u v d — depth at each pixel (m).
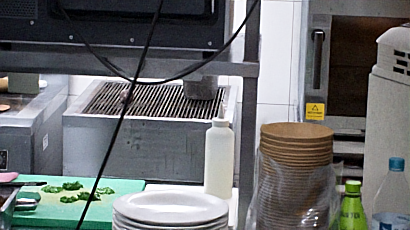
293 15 4.670
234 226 2.849
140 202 2.649
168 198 2.683
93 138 4.004
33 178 3.171
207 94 4.335
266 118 4.752
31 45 2.533
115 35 2.463
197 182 4.014
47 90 4.568
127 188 3.106
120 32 2.461
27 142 4.038
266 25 4.683
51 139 4.448
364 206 2.784
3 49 2.461
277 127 2.410
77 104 4.179
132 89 2.369
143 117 3.998
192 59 2.423
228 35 2.448
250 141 2.445
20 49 2.470
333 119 3.928
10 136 4.078
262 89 4.731
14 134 4.016
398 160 2.386
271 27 4.684
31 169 4.074
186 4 2.401
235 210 2.969
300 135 2.419
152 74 2.664
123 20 2.451
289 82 4.721
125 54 2.456
